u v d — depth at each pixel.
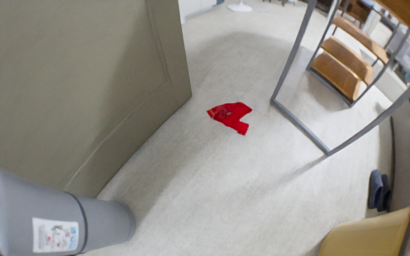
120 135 0.574
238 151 0.740
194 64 1.056
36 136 0.241
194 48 1.163
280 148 0.745
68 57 0.250
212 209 0.607
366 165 0.665
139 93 0.552
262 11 1.700
